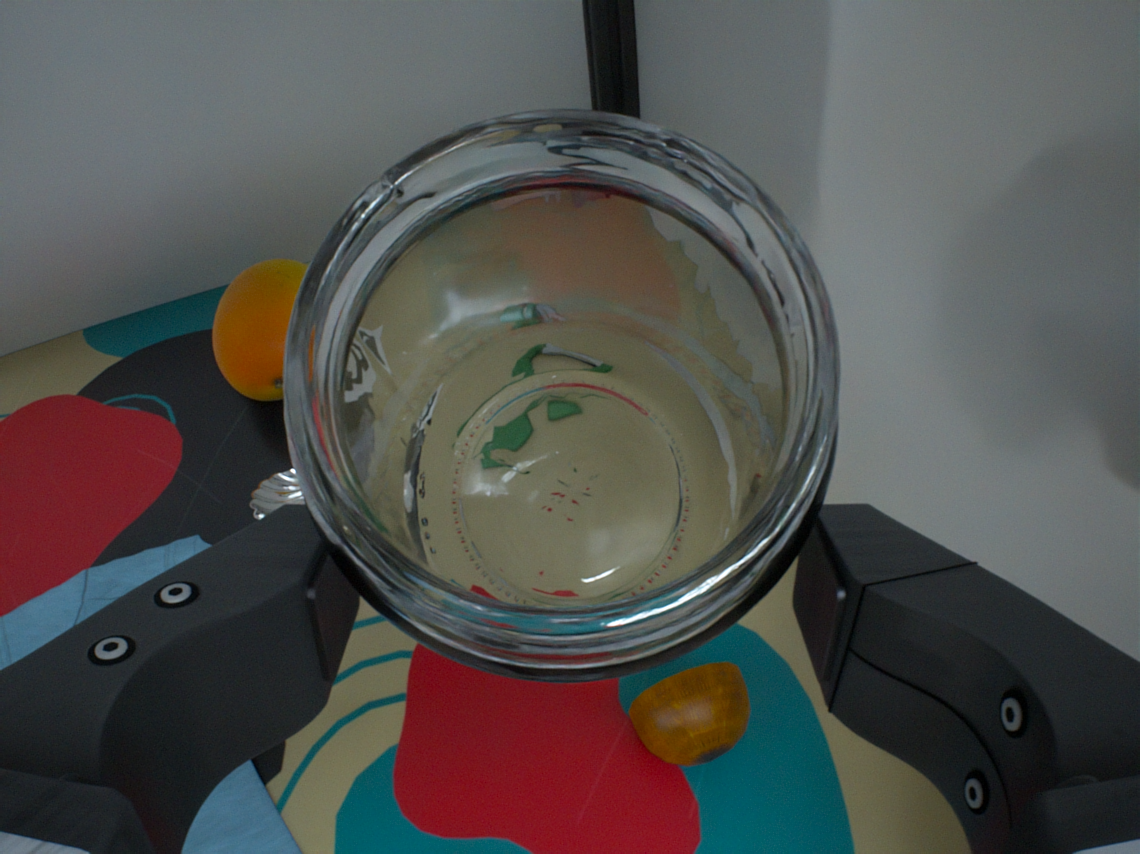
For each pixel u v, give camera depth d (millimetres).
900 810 362
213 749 95
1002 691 82
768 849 359
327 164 613
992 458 279
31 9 459
